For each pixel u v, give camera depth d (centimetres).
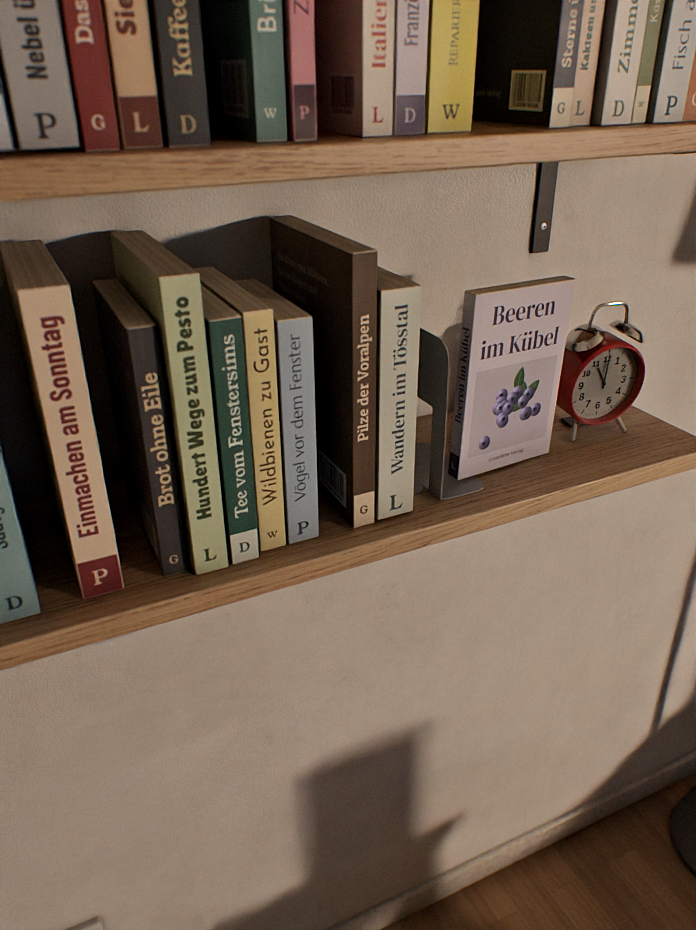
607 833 153.2
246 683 98.1
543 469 79.5
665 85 62.8
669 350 106.3
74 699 87.4
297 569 65.0
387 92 53.4
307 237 64.7
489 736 127.5
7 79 43.4
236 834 109.9
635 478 79.9
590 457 81.8
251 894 117.5
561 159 59.1
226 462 60.2
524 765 136.2
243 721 100.8
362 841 124.4
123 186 46.2
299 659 100.4
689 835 150.8
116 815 98.0
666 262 98.9
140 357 54.4
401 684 111.7
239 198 71.3
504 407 75.8
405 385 65.1
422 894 137.7
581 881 144.3
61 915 101.4
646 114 64.2
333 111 57.2
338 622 100.7
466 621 112.1
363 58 51.7
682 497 122.5
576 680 131.8
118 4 44.6
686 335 106.5
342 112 55.9
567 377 81.7
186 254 71.4
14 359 68.7
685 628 140.4
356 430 65.0
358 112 53.8
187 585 62.3
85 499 57.1
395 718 114.5
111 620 59.0
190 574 63.6
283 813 112.5
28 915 98.7
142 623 60.4
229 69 53.0
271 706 101.9
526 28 59.8
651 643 137.5
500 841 144.1
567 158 59.3
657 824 154.9
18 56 43.2
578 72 60.0
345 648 103.3
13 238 64.5
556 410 92.9
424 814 128.9
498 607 114.0
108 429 75.4
